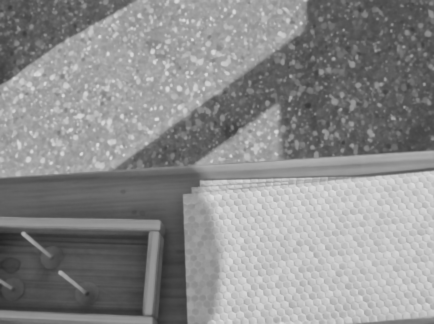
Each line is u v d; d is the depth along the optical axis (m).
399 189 0.618
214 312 0.606
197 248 0.624
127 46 1.599
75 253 0.636
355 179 0.625
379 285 0.596
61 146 1.548
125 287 0.622
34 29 1.641
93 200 0.655
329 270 0.605
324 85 1.518
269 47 1.558
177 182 0.651
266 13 1.583
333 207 0.620
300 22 1.567
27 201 0.662
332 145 1.478
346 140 1.477
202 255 0.621
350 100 1.502
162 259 0.628
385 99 1.493
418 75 1.500
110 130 1.545
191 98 1.545
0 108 1.592
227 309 0.605
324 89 1.515
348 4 1.567
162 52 1.585
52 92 1.588
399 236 0.606
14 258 0.641
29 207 0.660
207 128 1.520
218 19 1.592
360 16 1.555
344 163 0.638
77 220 0.630
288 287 0.605
